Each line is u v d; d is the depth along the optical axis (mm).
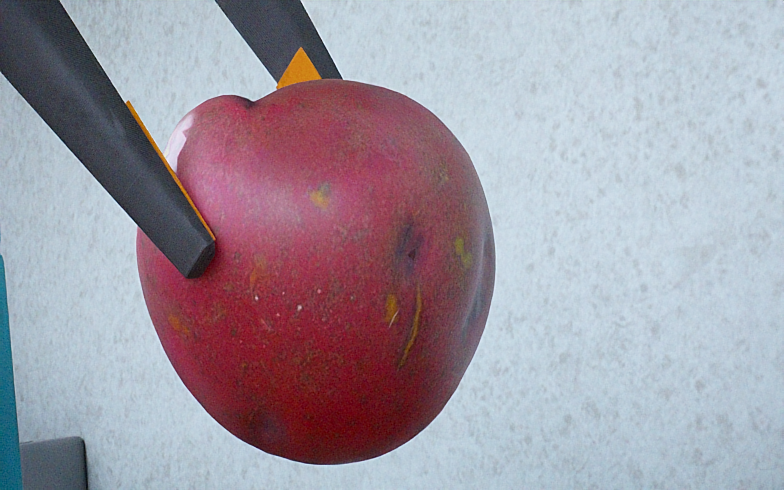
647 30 709
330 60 599
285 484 961
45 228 1214
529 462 784
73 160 1171
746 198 668
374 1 869
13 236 1262
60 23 525
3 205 1275
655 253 711
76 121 519
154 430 1090
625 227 725
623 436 732
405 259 528
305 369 524
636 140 717
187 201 520
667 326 707
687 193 694
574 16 746
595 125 738
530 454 784
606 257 736
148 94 1076
